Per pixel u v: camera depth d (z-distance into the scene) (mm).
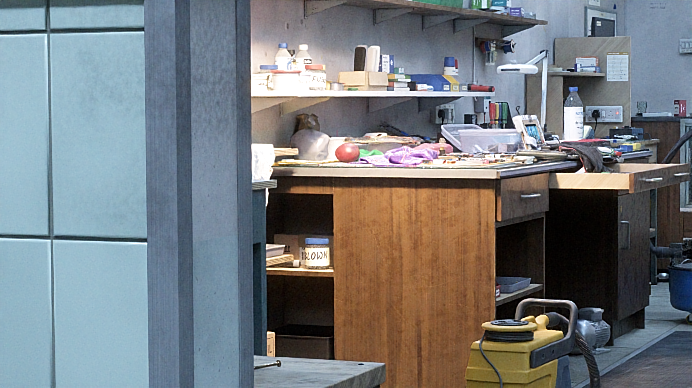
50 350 1267
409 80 6766
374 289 5695
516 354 4713
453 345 5595
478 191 5534
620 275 7026
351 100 6811
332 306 6135
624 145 7313
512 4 8778
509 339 4747
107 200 1240
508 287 5765
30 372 1274
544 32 9326
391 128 7031
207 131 1260
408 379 5664
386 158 5793
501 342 4758
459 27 7931
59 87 1251
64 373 1262
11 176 1272
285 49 6226
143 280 1232
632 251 7216
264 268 4738
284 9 6212
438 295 5607
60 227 1257
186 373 1232
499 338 4754
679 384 6046
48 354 1267
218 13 1273
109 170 1238
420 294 5631
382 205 5668
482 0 8095
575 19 9914
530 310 6081
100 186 1242
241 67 1307
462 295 5574
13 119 1268
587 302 7036
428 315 5624
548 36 9400
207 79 1258
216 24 1271
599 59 9378
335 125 6664
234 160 1302
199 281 1252
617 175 5974
